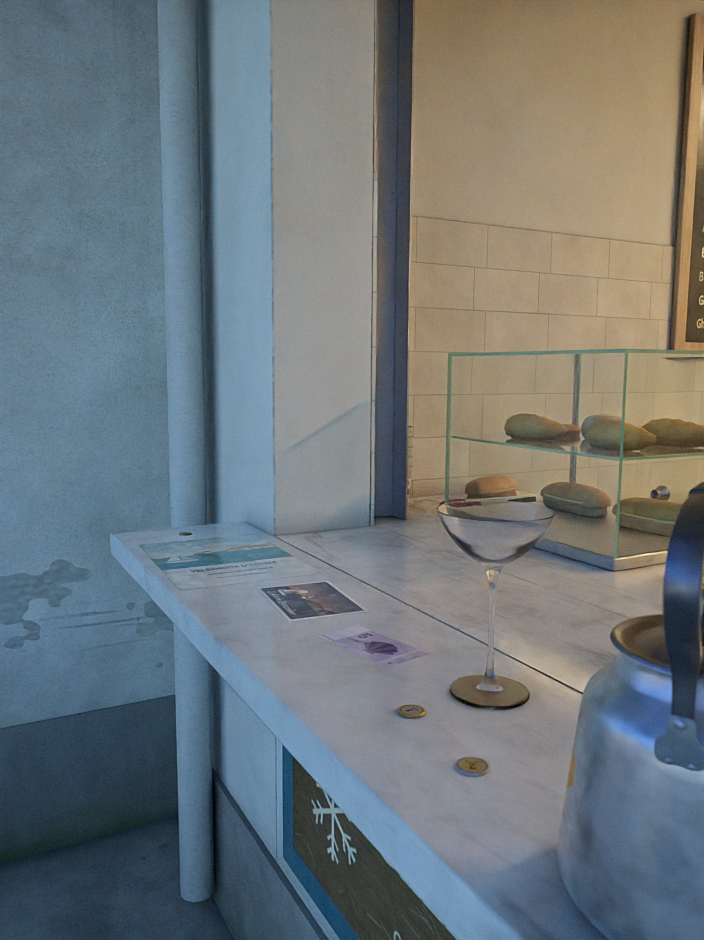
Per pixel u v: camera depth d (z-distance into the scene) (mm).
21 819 1953
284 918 1403
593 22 1884
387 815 518
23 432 1848
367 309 1406
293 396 1357
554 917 417
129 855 1979
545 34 1821
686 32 2035
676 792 357
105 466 1949
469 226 1778
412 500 1749
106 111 1849
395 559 1203
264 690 717
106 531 1970
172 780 2135
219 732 1738
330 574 1112
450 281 1771
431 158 1715
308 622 900
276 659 785
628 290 2041
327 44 1308
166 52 1496
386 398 1522
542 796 535
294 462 1374
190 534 1373
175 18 1484
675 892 357
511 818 508
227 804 1675
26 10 1744
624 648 394
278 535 1372
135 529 2004
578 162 1915
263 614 929
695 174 2081
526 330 1894
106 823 2060
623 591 1035
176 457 1602
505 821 505
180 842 1732
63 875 1900
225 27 1443
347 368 1401
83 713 1995
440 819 507
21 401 1838
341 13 1314
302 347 1354
